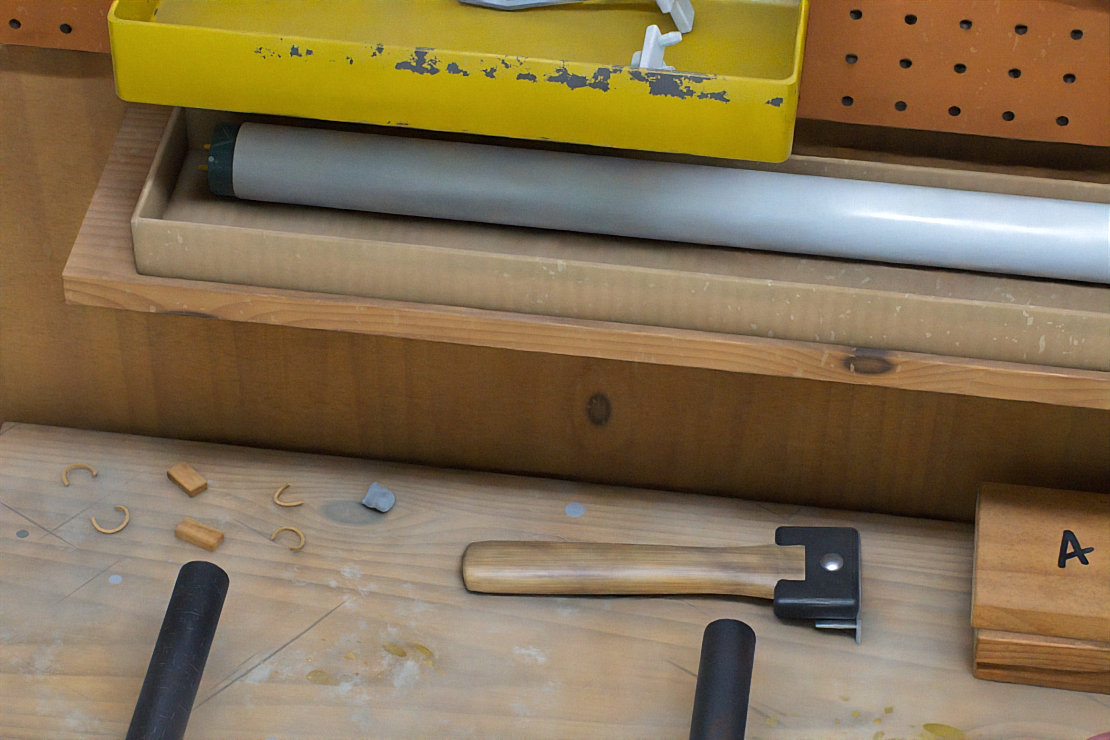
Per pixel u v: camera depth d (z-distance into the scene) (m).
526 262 1.362
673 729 1.491
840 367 1.372
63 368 1.631
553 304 1.377
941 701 1.507
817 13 1.371
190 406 1.637
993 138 1.436
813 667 1.523
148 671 1.454
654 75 1.255
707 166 1.405
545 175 1.399
